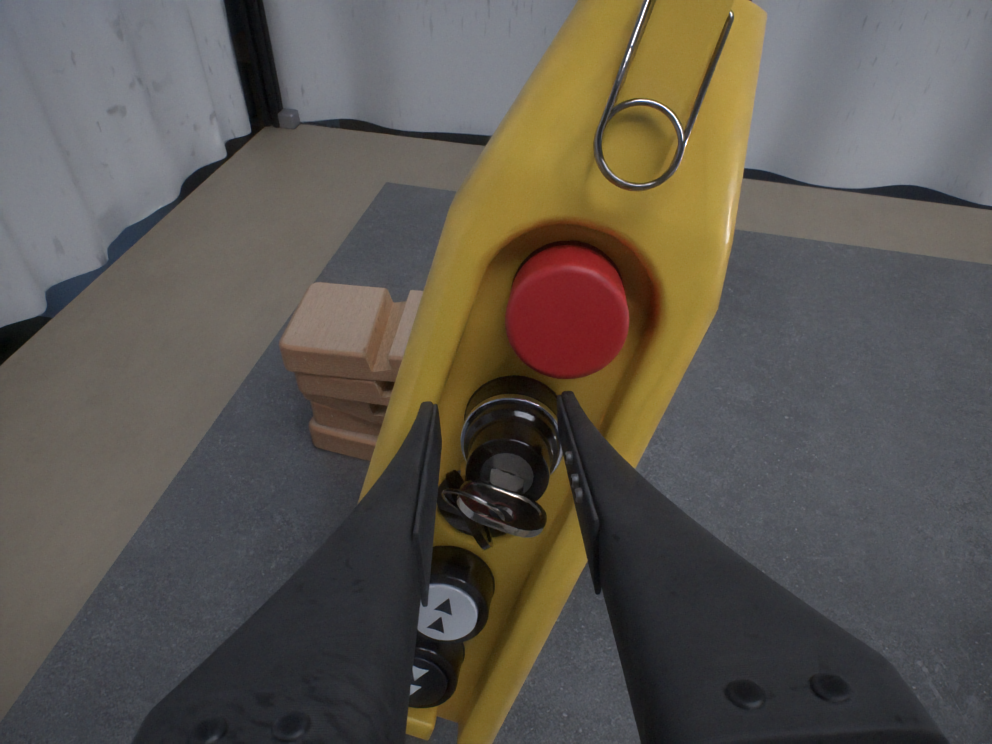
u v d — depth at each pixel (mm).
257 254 642
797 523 433
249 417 490
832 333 568
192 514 431
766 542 422
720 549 113
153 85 668
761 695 84
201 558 408
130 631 375
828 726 80
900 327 575
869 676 86
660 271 173
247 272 621
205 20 726
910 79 671
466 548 232
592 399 204
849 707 82
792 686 85
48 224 575
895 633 381
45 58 546
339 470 457
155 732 87
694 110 155
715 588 104
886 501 446
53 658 364
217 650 101
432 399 196
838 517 436
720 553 112
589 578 403
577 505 151
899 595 398
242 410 495
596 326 170
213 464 459
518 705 351
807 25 671
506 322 173
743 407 505
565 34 166
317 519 429
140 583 396
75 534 422
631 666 101
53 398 505
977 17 638
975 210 722
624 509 127
